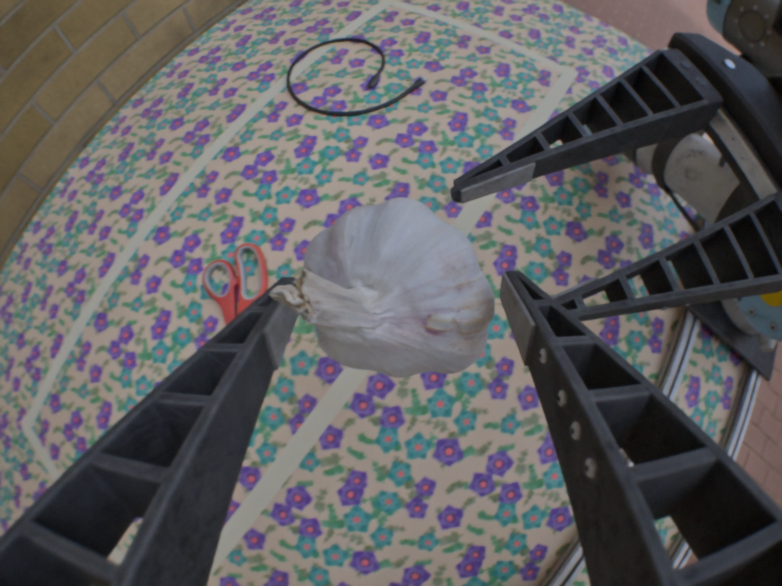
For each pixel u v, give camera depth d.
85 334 0.377
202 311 0.377
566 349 0.063
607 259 0.372
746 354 0.302
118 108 0.555
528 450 0.321
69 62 0.403
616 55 0.477
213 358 0.068
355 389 0.347
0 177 0.396
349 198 0.407
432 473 0.320
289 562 0.298
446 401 0.339
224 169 0.431
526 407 0.333
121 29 0.449
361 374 0.350
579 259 0.373
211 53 0.514
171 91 0.492
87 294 0.393
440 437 0.330
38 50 0.336
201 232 0.406
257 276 0.385
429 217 0.100
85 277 0.400
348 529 0.307
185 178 0.432
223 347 0.068
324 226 0.398
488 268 0.375
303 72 0.477
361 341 0.092
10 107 0.349
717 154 0.227
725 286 0.082
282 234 0.398
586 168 0.407
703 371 0.327
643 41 1.687
